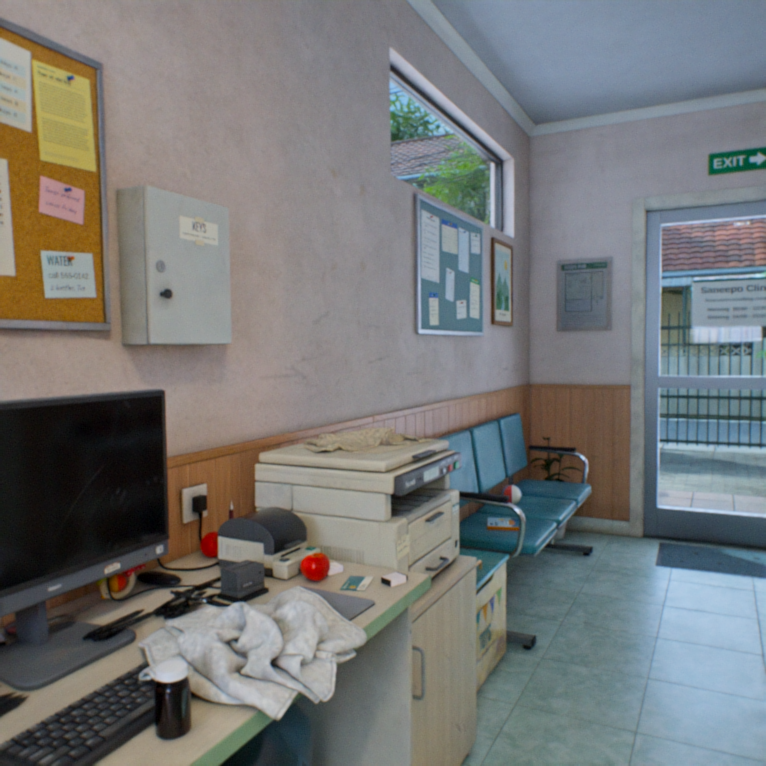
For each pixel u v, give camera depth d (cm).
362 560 166.6
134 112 152.1
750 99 401.6
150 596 139.3
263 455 178.9
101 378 145.0
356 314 246.1
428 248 302.5
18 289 126.2
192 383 170.1
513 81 380.2
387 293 268.8
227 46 180.2
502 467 371.5
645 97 407.0
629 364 441.2
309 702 163.8
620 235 439.4
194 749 85.6
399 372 279.9
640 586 353.1
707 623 305.2
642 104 418.7
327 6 225.1
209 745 86.4
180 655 103.6
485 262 379.9
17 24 126.6
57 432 112.5
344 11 235.2
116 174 147.8
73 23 137.5
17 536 106.4
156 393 132.0
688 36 327.3
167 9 160.6
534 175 462.1
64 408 113.7
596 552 412.3
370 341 256.3
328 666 107.2
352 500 166.9
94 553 119.6
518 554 282.0
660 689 247.0
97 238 142.0
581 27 316.9
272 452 180.1
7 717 93.6
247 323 189.5
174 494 163.7
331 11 227.5
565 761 204.7
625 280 439.5
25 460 107.4
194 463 169.8
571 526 462.7
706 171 415.1
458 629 191.7
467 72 348.7
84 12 139.8
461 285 341.8
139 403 128.4
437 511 184.9
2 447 103.9
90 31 141.2
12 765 80.9
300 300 213.2
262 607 124.5
